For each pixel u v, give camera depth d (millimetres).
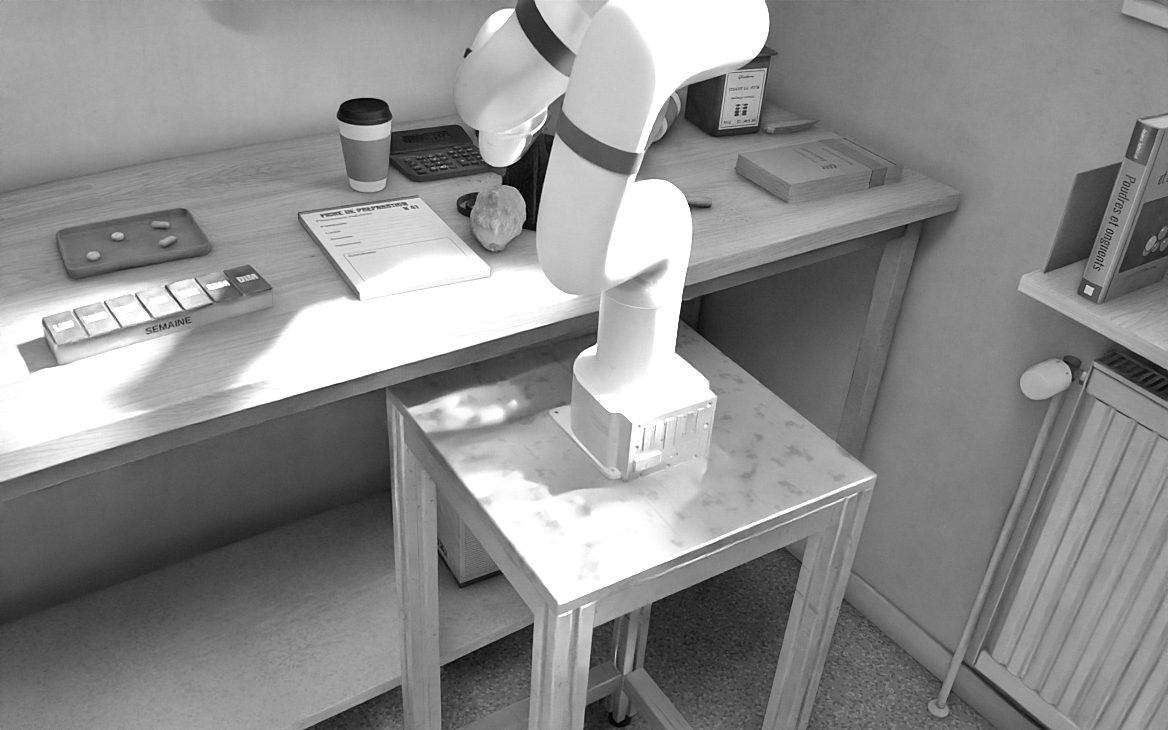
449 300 1106
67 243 1123
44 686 1409
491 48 907
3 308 1007
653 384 1045
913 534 1855
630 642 1616
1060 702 1575
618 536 974
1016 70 1439
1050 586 1530
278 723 1415
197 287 1023
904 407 1786
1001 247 1542
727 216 1364
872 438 1869
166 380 935
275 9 1333
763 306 2003
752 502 1036
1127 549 1412
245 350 988
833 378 1905
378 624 1581
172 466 1582
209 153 1366
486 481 1021
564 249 872
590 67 777
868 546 1958
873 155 1533
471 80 937
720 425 1141
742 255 1287
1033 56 1411
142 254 1117
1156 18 1245
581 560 942
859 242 1488
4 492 882
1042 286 1276
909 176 1553
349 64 1436
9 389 899
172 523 1633
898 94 1611
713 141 1593
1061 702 1573
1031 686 1613
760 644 1924
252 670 1484
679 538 980
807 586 1185
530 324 1125
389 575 1669
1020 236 1511
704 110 1607
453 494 1053
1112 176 1287
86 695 1408
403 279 1111
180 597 1583
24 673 1421
